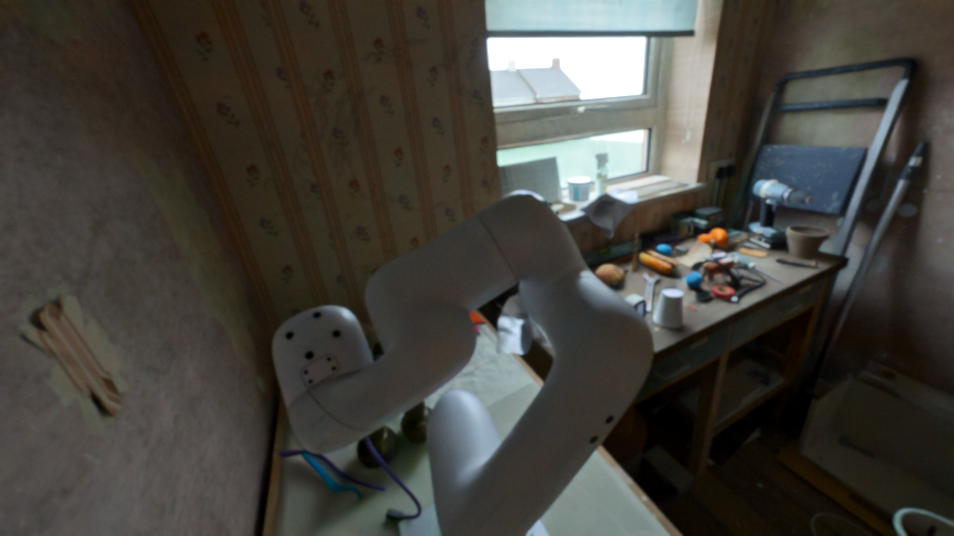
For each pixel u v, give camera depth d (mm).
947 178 1211
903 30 1221
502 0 1054
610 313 282
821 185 1402
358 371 304
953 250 1238
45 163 368
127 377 390
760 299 1060
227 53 761
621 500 568
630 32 1287
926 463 1301
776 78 1533
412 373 277
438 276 305
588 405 268
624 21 1267
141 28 700
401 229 1050
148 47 711
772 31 1511
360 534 555
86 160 428
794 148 1464
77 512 302
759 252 1339
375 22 861
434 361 282
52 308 320
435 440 373
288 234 916
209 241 722
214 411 554
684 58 1519
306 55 820
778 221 1651
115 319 396
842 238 1364
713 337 1053
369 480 634
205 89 762
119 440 359
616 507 559
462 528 292
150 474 389
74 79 457
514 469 278
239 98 790
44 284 325
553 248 327
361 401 272
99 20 567
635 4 1266
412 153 996
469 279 308
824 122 1431
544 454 274
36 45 412
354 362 305
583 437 275
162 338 469
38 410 291
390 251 1055
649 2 1290
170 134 687
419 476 632
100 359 360
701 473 1340
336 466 659
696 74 1490
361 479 637
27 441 277
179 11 714
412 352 278
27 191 338
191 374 515
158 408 426
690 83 1521
